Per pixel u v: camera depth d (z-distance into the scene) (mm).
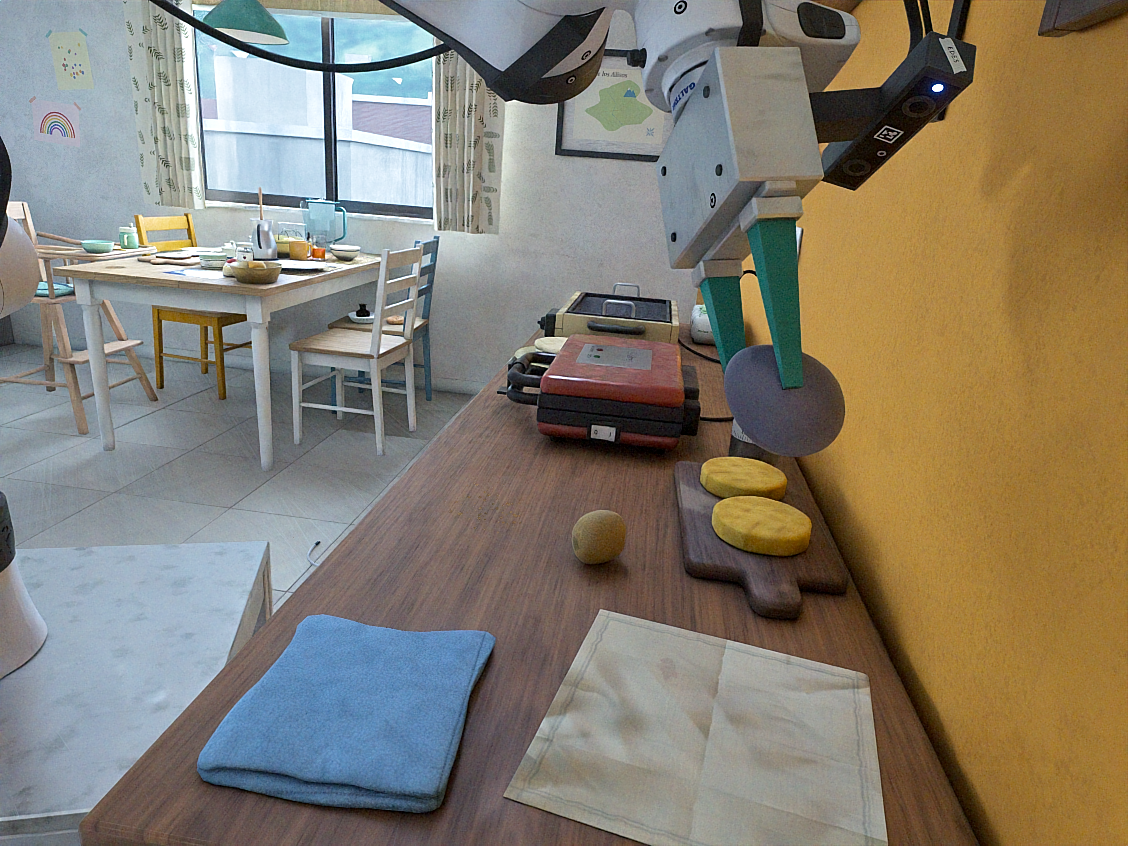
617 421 888
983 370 477
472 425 967
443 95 3526
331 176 3929
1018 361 433
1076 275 384
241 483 2793
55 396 3587
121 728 571
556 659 507
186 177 3829
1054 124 423
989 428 460
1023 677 390
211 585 771
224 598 750
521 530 688
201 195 3888
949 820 398
